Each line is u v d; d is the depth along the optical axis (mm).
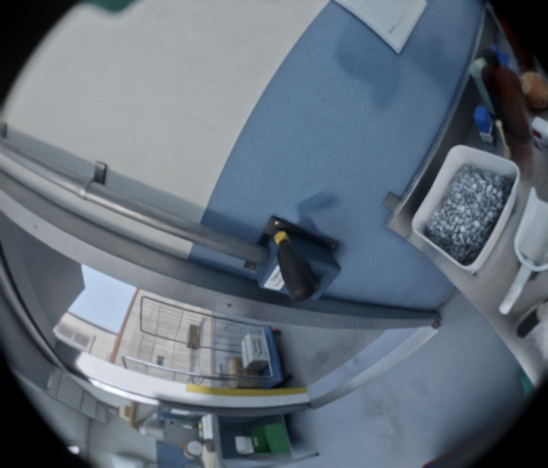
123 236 299
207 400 1009
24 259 490
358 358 1209
